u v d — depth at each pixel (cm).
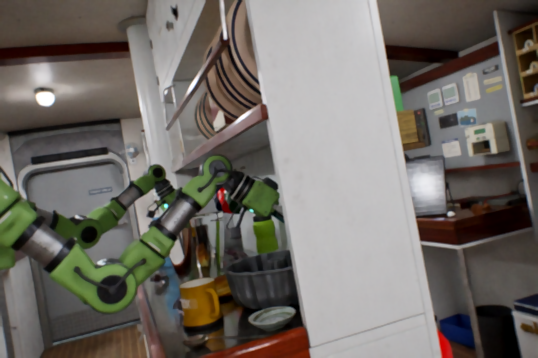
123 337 417.1
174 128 210.7
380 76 84.9
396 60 322.3
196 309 98.0
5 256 89.2
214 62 88.6
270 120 77.8
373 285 81.7
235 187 96.9
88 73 288.0
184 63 152.4
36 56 227.8
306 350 76.7
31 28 206.5
